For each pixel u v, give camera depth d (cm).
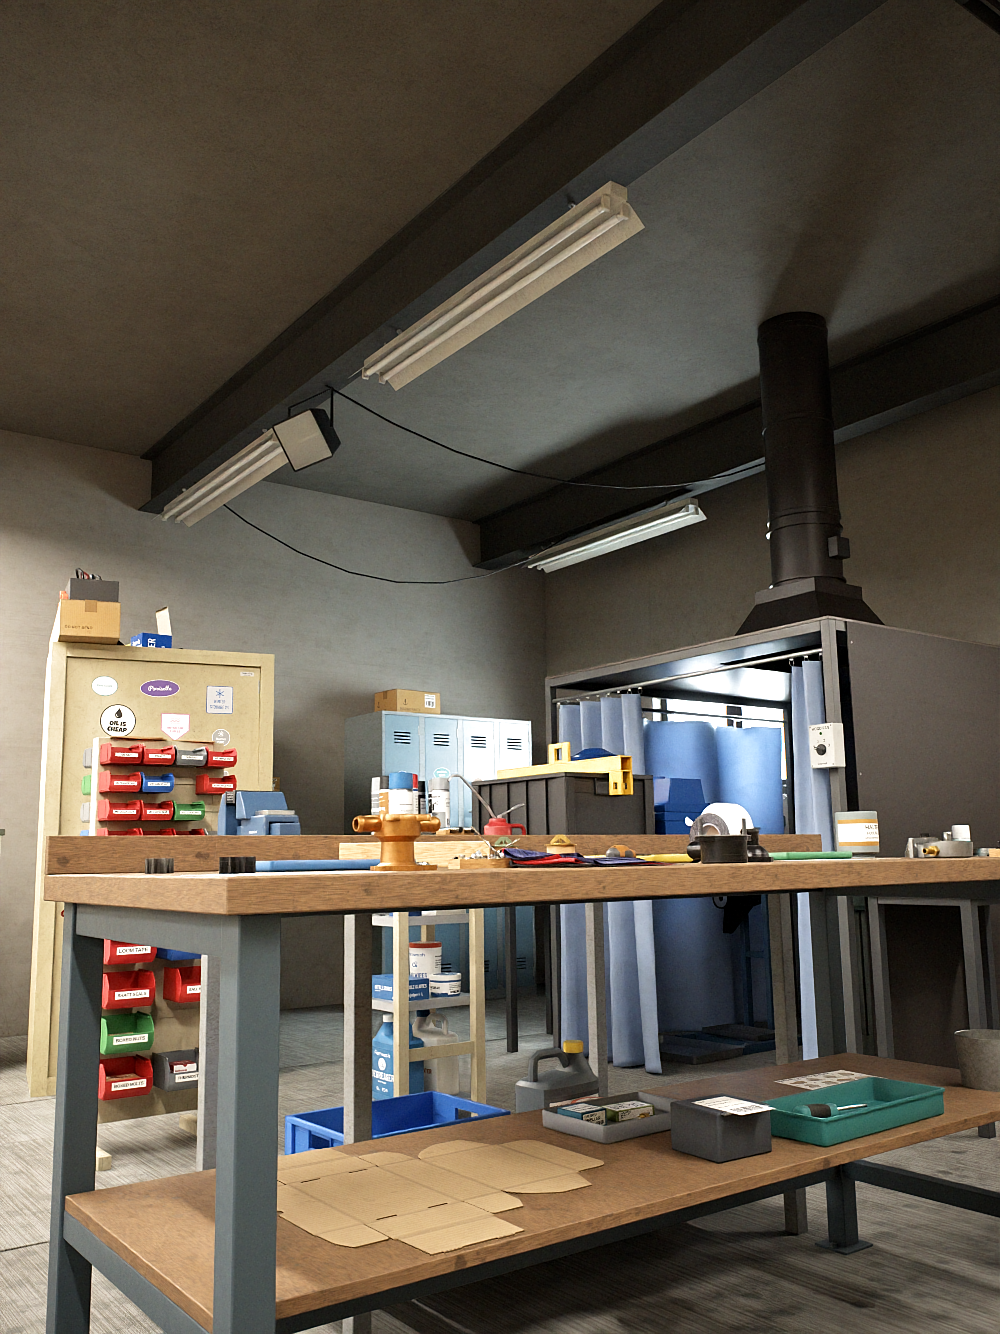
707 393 613.6
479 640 829.6
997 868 203.6
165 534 697.3
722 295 506.0
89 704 480.0
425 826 151.8
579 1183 163.9
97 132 385.8
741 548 712.4
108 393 600.7
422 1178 167.8
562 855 156.9
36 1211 299.5
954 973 435.7
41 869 460.6
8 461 647.2
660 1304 231.0
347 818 738.7
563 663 847.6
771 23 304.5
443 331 440.0
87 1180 165.5
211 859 189.3
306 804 728.5
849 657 424.0
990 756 472.2
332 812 738.7
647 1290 238.5
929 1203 294.0
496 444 684.4
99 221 439.4
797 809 430.4
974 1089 224.9
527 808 285.7
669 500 685.7
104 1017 359.6
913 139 396.8
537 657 860.1
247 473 585.5
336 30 340.2
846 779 624.8
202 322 523.3
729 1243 266.5
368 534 785.2
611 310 518.3
